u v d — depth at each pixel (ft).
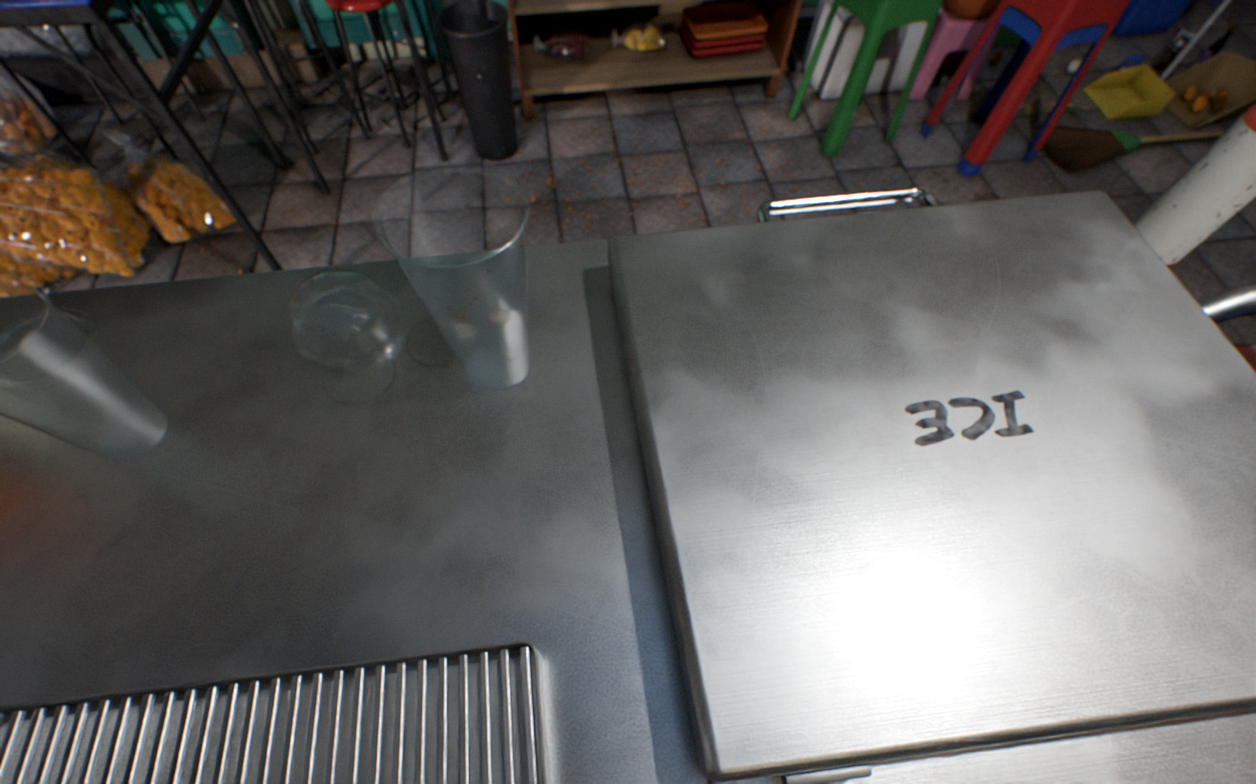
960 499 0.982
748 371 1.119
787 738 0.811
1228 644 0.862
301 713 0.938
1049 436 1.039
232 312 1.377
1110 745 0.908
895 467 1.014
